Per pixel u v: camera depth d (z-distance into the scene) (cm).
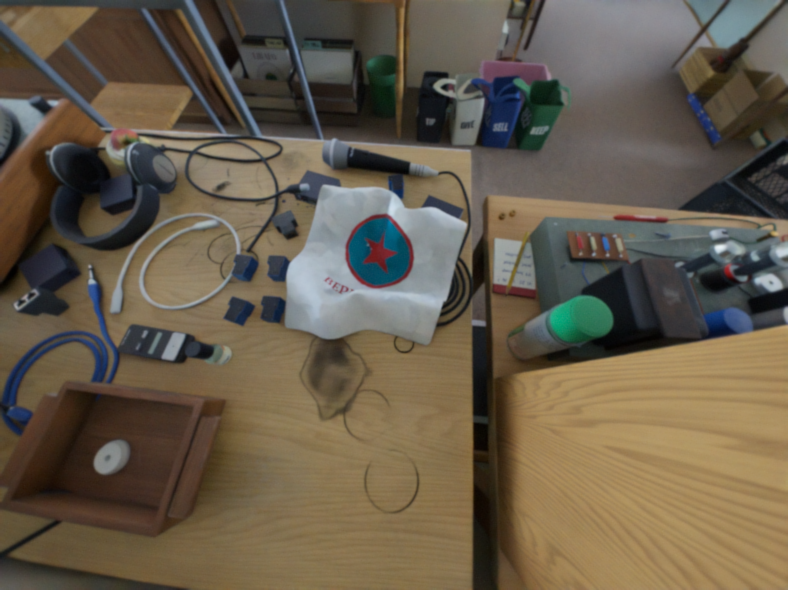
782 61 163.2
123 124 107.2
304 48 152.5
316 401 33.8
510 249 48.3
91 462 30.8
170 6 53.7
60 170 40.2
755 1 239.5
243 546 28.3
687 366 13.2
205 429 28.9
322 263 38.9
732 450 11.1
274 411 33.4
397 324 34.7
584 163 161.7
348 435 32.3
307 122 172.5
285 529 28.9
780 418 9.7
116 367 35.1
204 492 30.2
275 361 35.7
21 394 34.1
